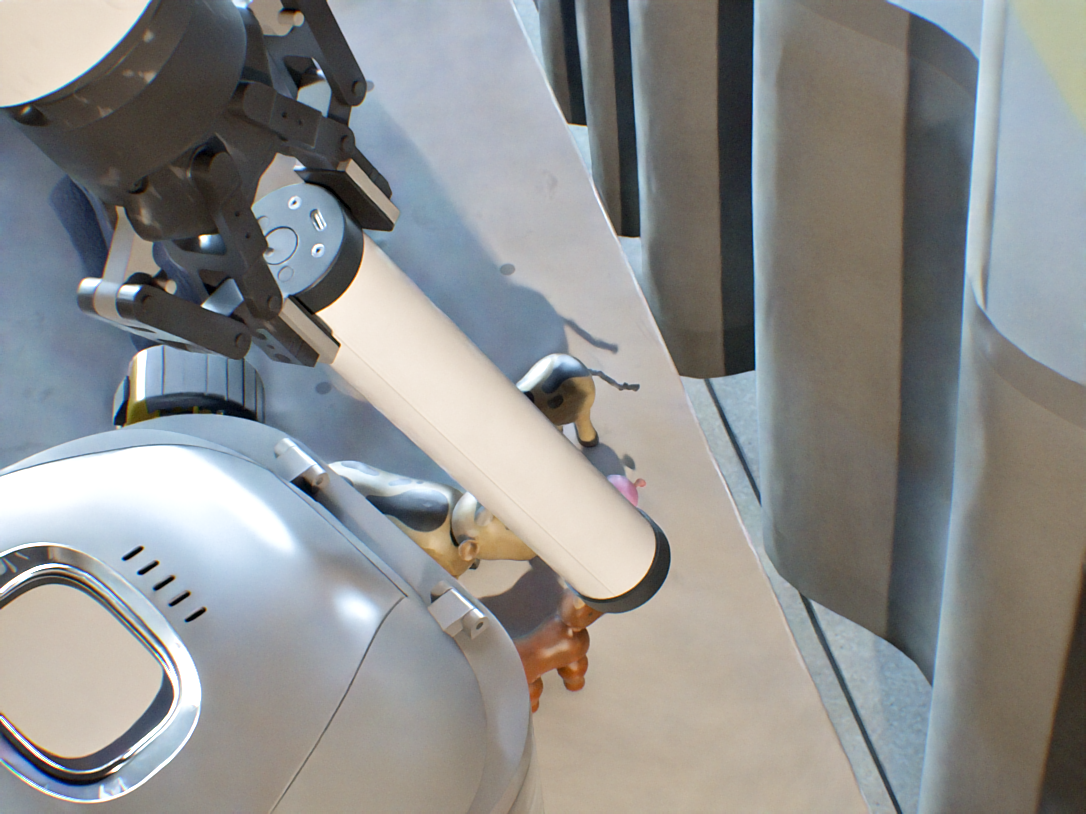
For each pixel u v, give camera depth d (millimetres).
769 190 1839
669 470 1423
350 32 1616
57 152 873
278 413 1457
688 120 2056
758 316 1963
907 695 2195
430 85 1587
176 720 980
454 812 1014
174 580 1008
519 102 1576
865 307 1852
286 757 972
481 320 1486
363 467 1350
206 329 920
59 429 1459
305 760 974
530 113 1571
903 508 1990
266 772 969
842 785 1312
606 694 1348
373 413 1454
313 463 1108
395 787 993
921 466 1936
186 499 1039
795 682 1346
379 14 1623
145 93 852
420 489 1340
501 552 1320
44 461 1058
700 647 1360
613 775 1322
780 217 1843
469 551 1317
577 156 1550
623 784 1318
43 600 1022
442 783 1008
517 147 1556
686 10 1966
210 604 1003
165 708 992
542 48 2426
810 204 1808
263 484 1063
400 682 1007
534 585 1387
